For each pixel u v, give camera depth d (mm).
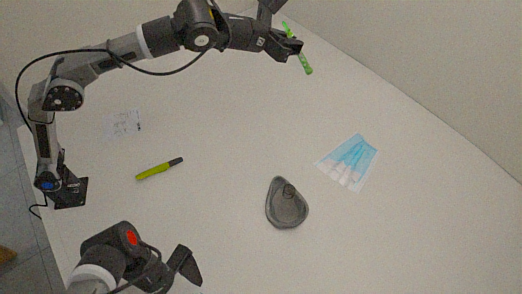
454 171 747
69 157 847
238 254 664
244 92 953
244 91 956
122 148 853
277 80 976
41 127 532
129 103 957
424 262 624
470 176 735
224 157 815
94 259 339
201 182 774
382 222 684
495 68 635
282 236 681
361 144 807
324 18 1033
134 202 753
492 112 697
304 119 875
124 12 945
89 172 813
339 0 934
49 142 569
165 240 692
